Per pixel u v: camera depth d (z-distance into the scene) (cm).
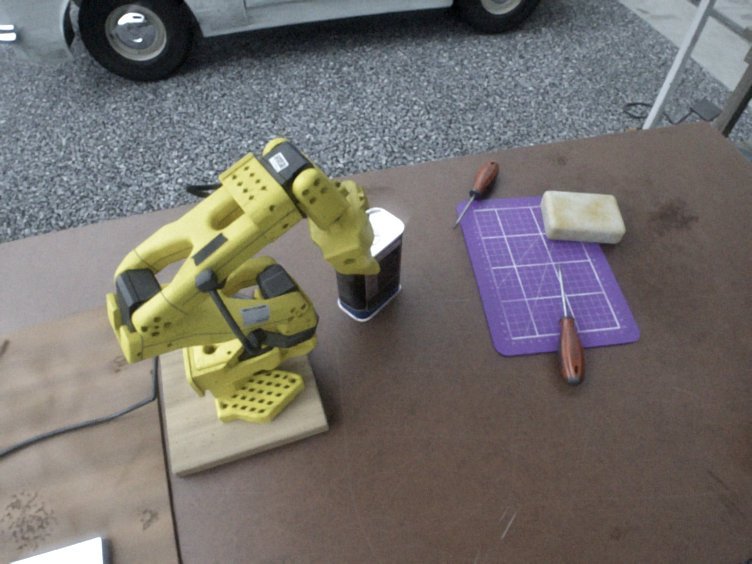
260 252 59.6
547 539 39.7
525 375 49.2
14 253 60.1
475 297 55.2
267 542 39.9
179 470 42.0
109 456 43.9
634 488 42.0
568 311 53.6
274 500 42.1
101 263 58.9
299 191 29.9
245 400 44.2
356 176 68.0
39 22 174.0
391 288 53.4
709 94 208.5
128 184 172.0
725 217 63.0
